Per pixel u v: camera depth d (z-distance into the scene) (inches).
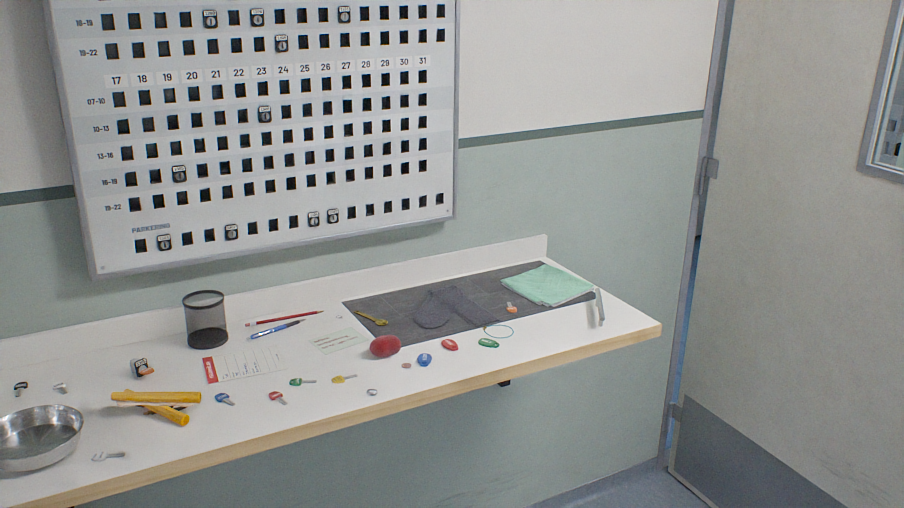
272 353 61.65
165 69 56.17
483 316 67.68
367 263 71.93
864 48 69.65
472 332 65.53
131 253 59.40
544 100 75.50
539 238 80.25
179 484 70.12
